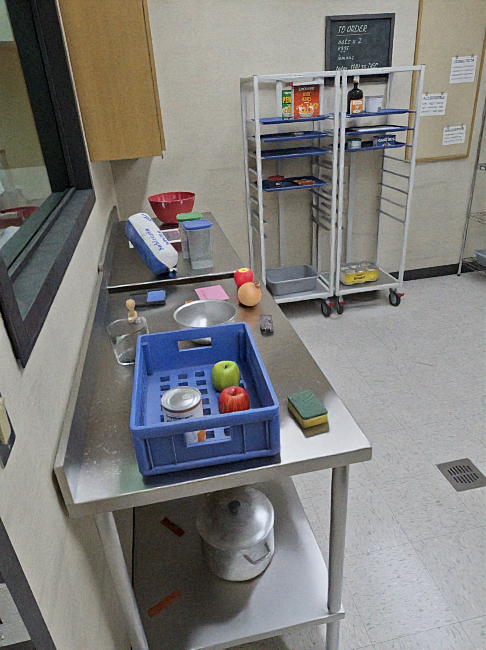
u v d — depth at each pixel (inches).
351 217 145.04
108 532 38.82
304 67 125.21
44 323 38.32
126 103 79.98
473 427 91.84
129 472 37.89
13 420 28.36
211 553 53.51
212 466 37.92
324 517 74.90
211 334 49.60
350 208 143.67
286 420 42.58
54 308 42.34
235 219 139.73
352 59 126.28
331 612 50.61
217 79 122.35
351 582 64.86
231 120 127.41
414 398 101.35
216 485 37.24
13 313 29.74
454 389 103.37
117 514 59.38
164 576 55.62
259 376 42.91
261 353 53.67
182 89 121.76
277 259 148.10
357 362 115.83
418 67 113.67
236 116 127.22
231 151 130.96
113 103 79.59
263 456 38.37
